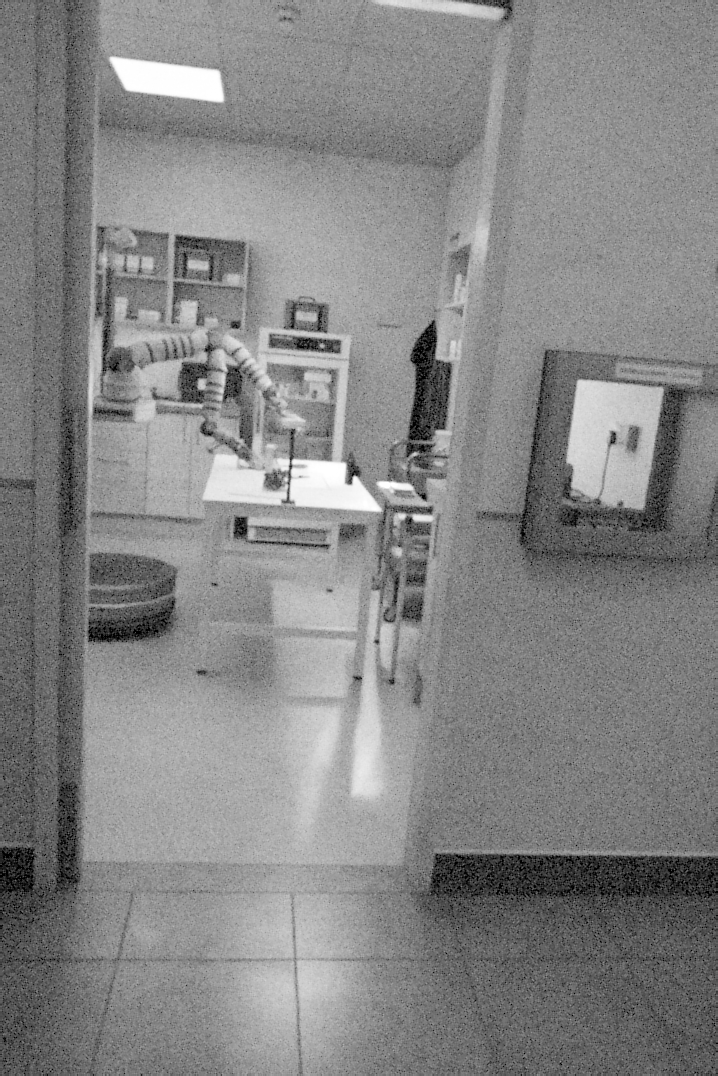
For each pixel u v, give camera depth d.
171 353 3.547
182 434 5.597
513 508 1.959
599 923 2.114
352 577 5.163
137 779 2.597
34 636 1.890
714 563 2.049
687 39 1.765
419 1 1.740
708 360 1.930
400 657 3.864
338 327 6.099
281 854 2.281
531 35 1.720
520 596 2.011
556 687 2.077
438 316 6.081
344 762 2.826
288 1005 1.758
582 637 2.054
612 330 1.889
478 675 2.046
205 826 2.380
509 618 2.021
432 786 2.090
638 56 1.762
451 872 2.157
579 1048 1.714
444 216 6.005
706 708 2.139
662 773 2.168
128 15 3.616
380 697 3.391
